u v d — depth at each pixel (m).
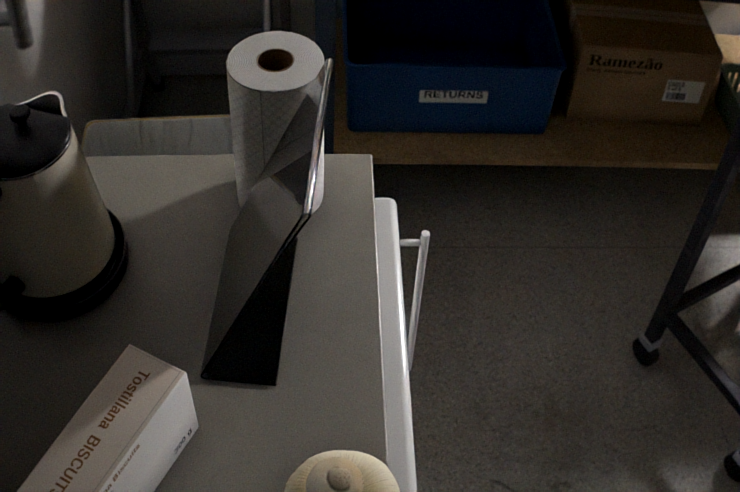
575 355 2.157
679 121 2.339
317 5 1.726
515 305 2.240
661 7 2.282
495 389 2.090
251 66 1.029
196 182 1.215
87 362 1.033
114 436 0.855
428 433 2.013
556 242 2.372
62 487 0.818
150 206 1.185
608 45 2.161
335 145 2.239
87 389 1.011
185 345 1.055
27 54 1.595
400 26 2.443
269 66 1.067
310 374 1.040
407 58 2.453
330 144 2.012
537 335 2.188
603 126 2.333
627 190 2.502
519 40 2.491
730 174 1.649
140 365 0.907
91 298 1.065
